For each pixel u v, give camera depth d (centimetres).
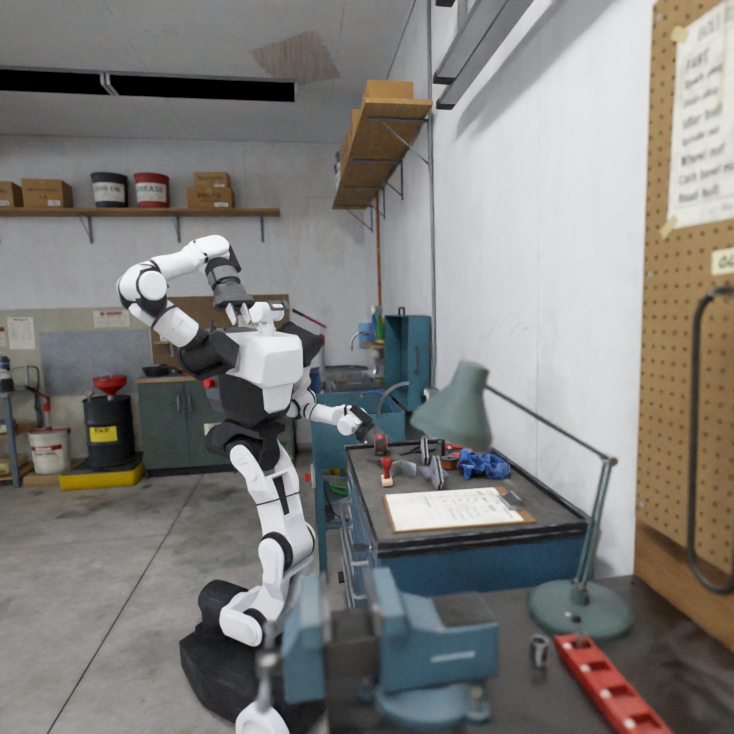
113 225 471.5
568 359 128.9
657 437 89.2
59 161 457.9
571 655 75.6
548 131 133.1
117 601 258.5
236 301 150.6
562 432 83.7
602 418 115.2
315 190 498.0
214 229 486.7
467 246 201.8
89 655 218.0
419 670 68.1
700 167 76.6
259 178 488.0
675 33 80.3
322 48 316.5
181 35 297.4
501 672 75.3
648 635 82.7
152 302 137.6
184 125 439.8
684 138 79.5
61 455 446.2
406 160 303.6
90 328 477.5
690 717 66.3
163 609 250.5
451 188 218.7
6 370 432.3
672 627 84.6
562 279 129.9
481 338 191.1
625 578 100.0
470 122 191.2
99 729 179.0
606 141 108.6
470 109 190.5
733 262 71.7
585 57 114.8
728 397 73.7
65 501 400.6
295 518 180.6
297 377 180.8
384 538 107.1
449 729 65.3
